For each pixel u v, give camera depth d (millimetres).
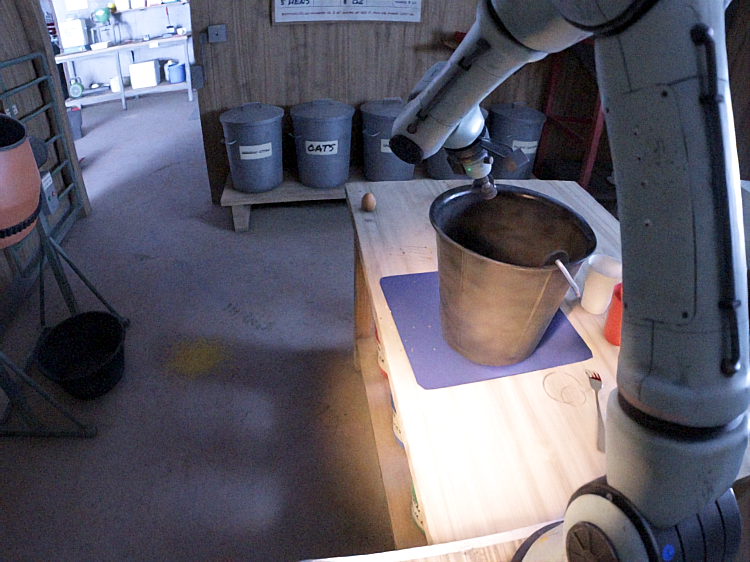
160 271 2538
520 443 754
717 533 255
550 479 696
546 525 463
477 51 361
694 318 226
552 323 1001
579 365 902
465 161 650
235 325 2206
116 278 2472
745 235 1848
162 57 5654
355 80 2836
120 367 1843
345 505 1509
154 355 2018
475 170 677
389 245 1231
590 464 716
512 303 763
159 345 2071
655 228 240
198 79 2627
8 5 2039
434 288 1086
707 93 201
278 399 1866
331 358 2063
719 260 216
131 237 2830
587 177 2729
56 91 2462
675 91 207
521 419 795
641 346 264
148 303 2309
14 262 2202
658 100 215
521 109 2843
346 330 2211
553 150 3366
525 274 713
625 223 263
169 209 3136
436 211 837
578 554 307
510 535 496
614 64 237
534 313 782
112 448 1604
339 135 2672
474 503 665
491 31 339
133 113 5276
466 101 444
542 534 425
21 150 1228
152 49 5546
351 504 1513
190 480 1538
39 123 2428
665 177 225
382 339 952
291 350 2091
